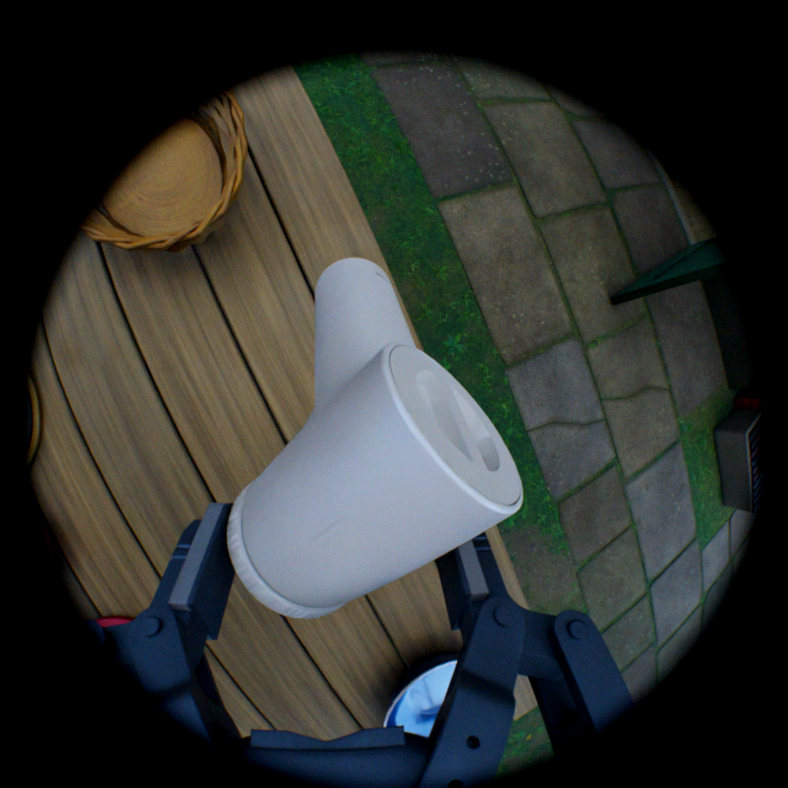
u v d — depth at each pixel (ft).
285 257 1.571
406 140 4.136
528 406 4.783
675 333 5.631
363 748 0.180
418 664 1.859
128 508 1.429
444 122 4.261
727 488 6.140
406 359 0.268
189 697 0.174
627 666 5.817
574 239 4.909
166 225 1.386
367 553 0.242
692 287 5.765
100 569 1.393
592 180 4.987
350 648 1.745
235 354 1.534
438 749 0.166
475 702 0.189
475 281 4.469
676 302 5.620
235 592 1.575
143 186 1.340
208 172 1.418
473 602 0.281
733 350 5.823
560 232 4.831
